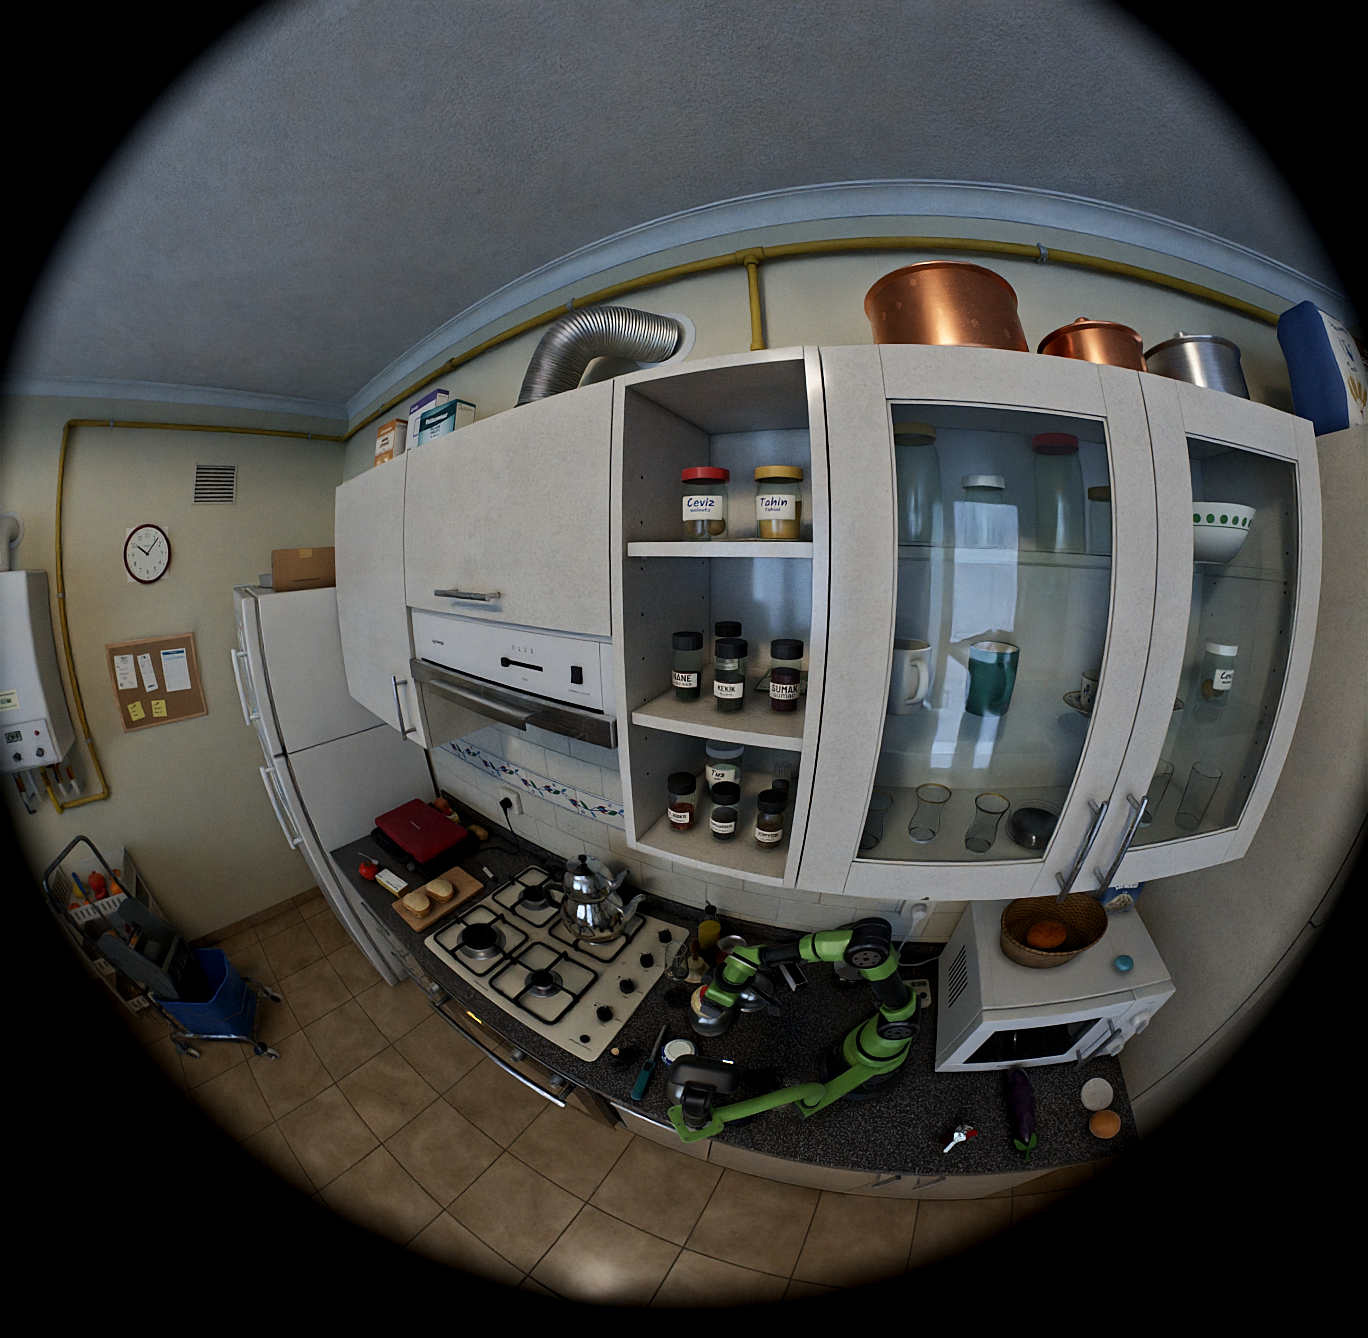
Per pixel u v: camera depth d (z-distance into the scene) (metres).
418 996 0.920
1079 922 0.386
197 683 0.894
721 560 0.829
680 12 0.190
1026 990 0.313
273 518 1.322
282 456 1.322
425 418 0.951
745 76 0.322
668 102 0.390
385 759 1.216
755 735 0.509
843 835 0.455
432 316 1.057
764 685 0.680
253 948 0.659
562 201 0.660
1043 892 0.324
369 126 0.261
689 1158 0.411
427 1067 0.580
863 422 0.416
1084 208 0.351
